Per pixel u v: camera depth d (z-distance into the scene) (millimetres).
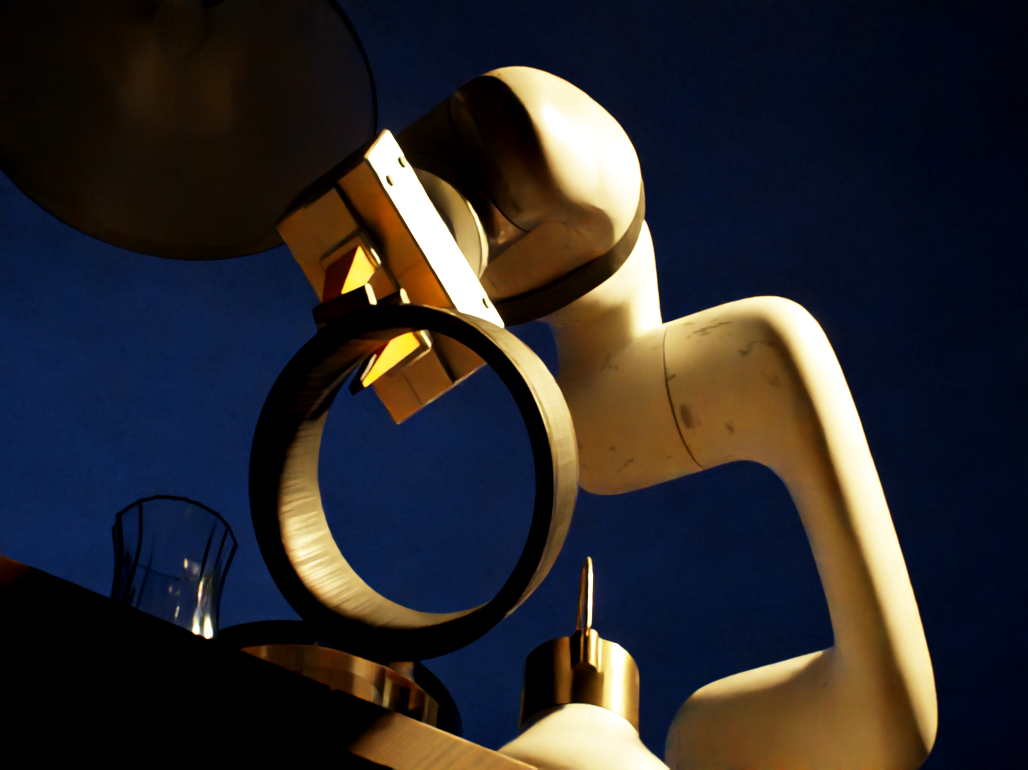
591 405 1496
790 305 1477
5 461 3844
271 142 2388
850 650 1487
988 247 3403
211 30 2392
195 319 3594
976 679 4094
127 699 1041
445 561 3954
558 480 1057
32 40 2315
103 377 3694
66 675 1031
